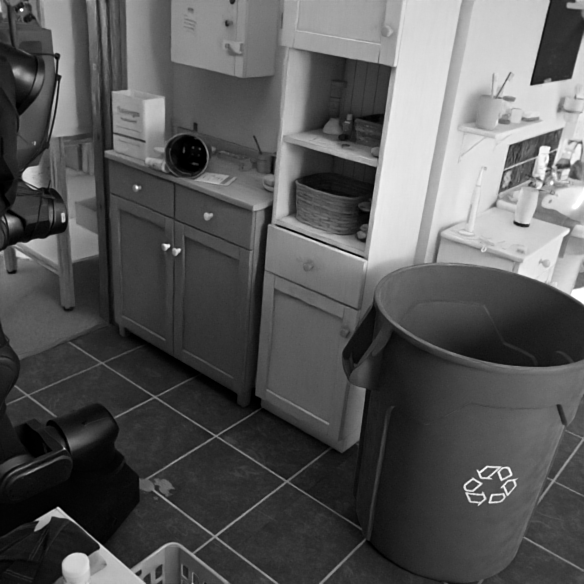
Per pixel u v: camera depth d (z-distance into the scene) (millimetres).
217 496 2177
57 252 3064
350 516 2150
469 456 1713
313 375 2353
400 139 1955
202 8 2382
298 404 2449
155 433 2434
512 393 1593
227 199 2280
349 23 1845
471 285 2117
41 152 1438
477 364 1559
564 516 2237
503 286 2088
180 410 2570
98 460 1947
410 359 1678
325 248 2131
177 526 2048
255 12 2299
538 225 2447
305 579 1913
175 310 2677
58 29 2628
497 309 2123
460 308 2137
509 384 1581
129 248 2763
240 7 2274
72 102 2786
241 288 2389
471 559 1891
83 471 1948
